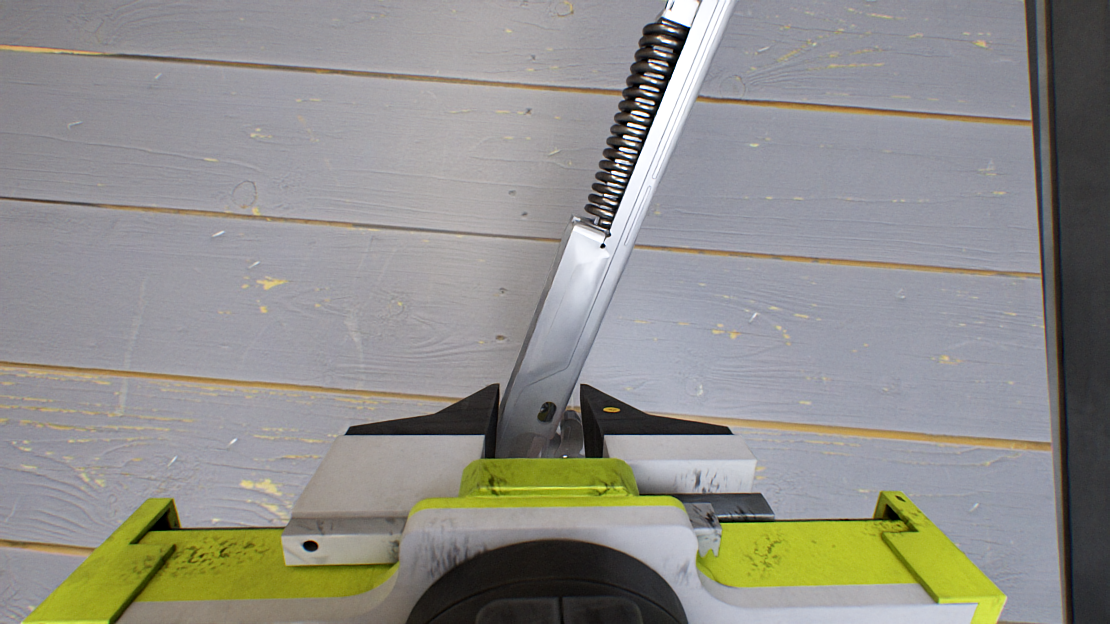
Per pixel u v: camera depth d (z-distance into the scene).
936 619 0.105
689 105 0.150
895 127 0.333
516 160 0.329
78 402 0.306
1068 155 0.586
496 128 0.332
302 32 0.341
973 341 0.313
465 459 0.124
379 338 0.312
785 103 0.335
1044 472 0.302
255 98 0.334
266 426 0.304
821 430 0.305
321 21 0.343
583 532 0.092
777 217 0.324
